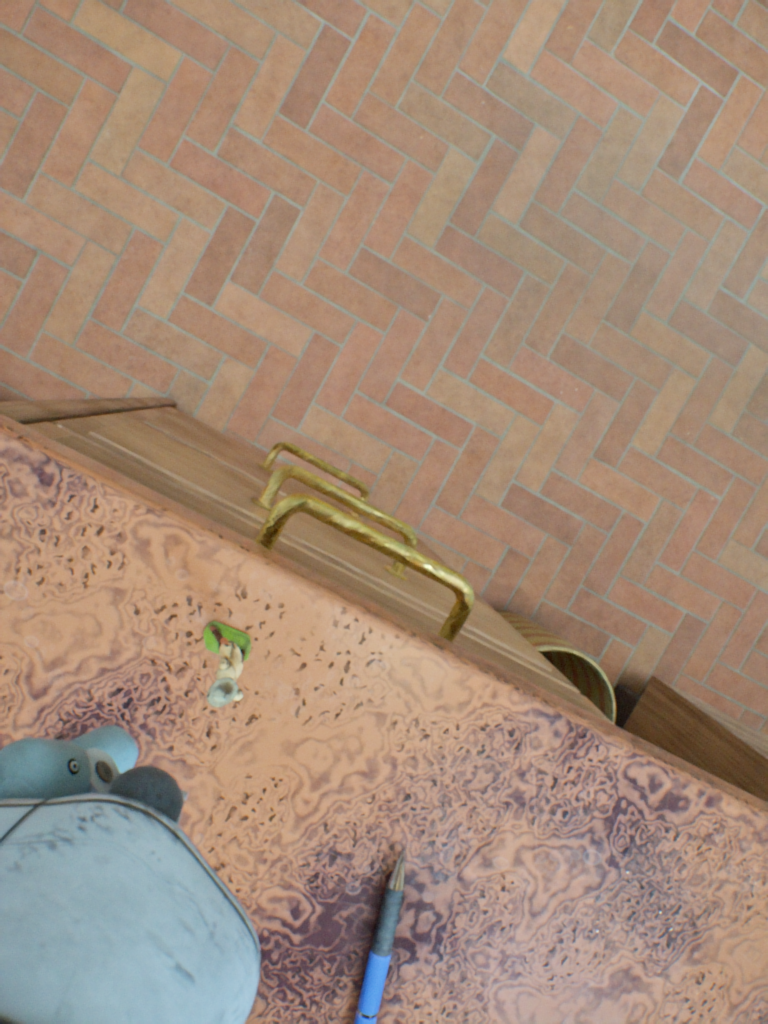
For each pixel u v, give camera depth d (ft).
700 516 4.531
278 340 4.030
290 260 3.983
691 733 3.835
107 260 3.852
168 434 2.517
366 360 4.113
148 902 0.446
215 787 1.185
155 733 1.159
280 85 3.855
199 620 1.144
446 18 3.925
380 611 1.237
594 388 4.327
